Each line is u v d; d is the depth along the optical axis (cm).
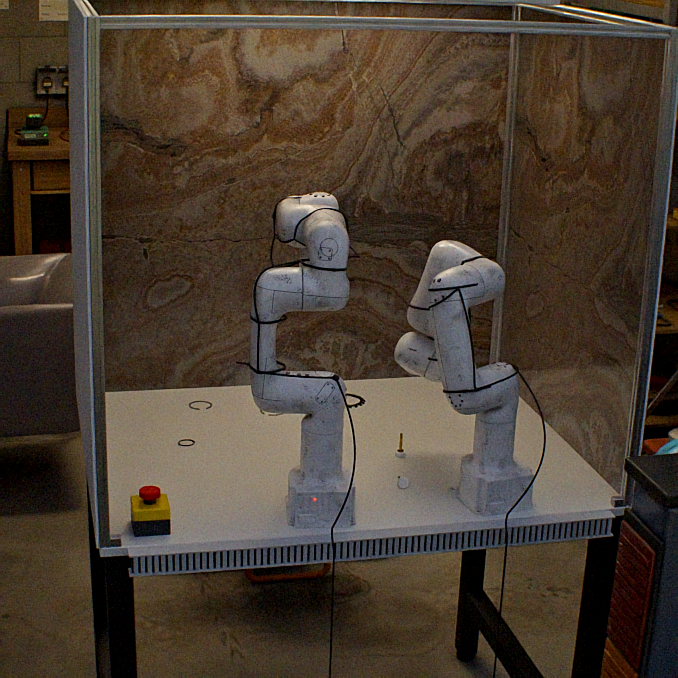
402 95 303.1
